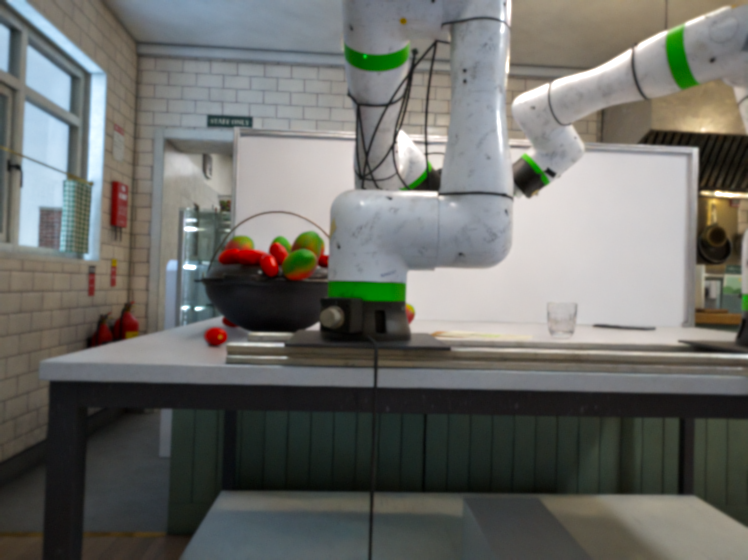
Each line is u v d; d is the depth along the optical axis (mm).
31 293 2893
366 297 909
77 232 3440
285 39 4090
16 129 2943
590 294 2207
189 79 4278
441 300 2174
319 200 2155
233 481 2071
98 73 3691
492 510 1433
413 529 1783
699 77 1118
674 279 2227
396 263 928
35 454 2968
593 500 2079
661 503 2070
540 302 2195
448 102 4417
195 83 4283
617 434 2349
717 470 2376
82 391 842
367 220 912
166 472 2924
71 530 839
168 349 1015
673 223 2231
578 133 4487
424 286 2171
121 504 2493
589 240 2211
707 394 896
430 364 874
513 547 1230
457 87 966
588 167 2216
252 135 2145
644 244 2223
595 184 2216
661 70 1138
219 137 4272
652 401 891
